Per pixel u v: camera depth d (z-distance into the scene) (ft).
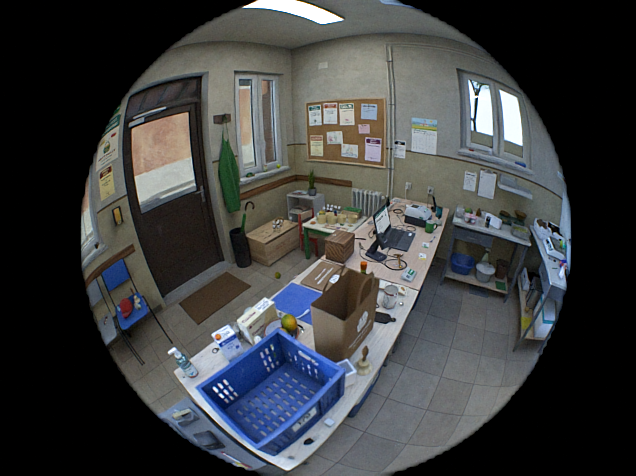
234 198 8.411
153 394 3.405
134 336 5.225
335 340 2.632
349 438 3.385
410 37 5.624
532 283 5.211
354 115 8.676
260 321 3.150
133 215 5.738
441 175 7.803
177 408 1.852
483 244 6.354
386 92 7.524
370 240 5.997
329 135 9.720
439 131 7.117
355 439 3.344
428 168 7.995
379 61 6.963
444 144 7.227
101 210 4.053
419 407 3.885
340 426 3.712
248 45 6.594
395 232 6.258
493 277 7.106
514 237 5.539
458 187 7.580
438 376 4.595
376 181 9.487
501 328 5.441
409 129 7.750
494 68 4.147
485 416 2.693
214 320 6.656
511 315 5.788
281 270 9.226
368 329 3.240
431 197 8.394
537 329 3.796
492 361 4.444
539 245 4.681
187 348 5.448
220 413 1.492
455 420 3.157
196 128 7.082
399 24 4.812
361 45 6.910
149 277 6.229
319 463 2.703
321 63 8.235
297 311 3.829
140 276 5.880
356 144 9.224
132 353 4.490
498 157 6.325
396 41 6.063
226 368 2.025
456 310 6.647
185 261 8.180
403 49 6.142
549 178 4.717
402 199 8.904
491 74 4.508
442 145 7.290
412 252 5.393
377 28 5.671
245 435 1.319
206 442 1.321
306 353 2.337
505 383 3.451
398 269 4.772
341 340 2.547
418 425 3.406
